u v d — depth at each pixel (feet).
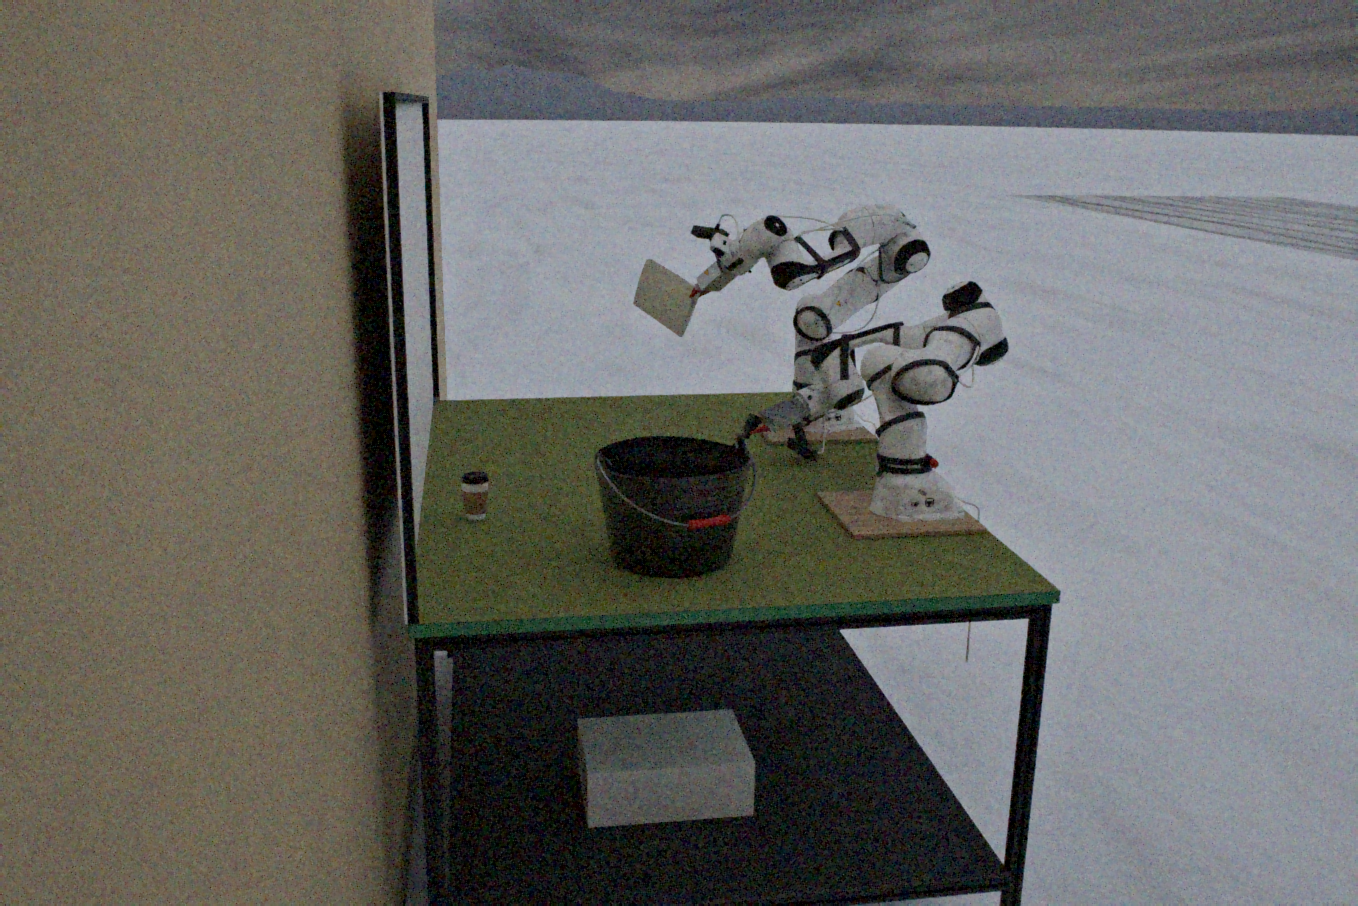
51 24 2.230
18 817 1.975
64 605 2.229
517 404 13.264
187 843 3.045
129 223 2.708
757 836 9.330
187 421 3.189
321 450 5.708
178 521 3.068
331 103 6.415
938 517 9.562
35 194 2.136
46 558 2.145
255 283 4.184
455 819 9.502
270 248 4.493
